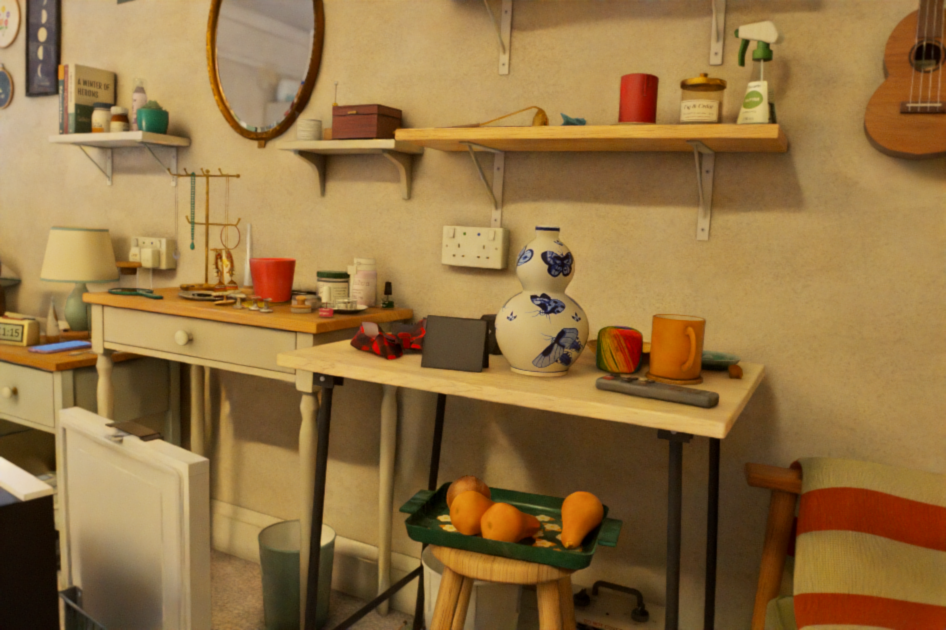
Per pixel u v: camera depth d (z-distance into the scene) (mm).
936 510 1058
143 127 1904
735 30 1274
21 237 2391
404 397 1752
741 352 1395
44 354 1801
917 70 1147
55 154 2271
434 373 1116
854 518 1074
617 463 1527
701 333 1123
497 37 1520
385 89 1699
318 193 1794
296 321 1405
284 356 1211
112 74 2094
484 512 1153
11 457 2101
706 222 1398
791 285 1344
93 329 1704
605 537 1127
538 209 1556
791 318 1349
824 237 1311
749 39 1250
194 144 1990
